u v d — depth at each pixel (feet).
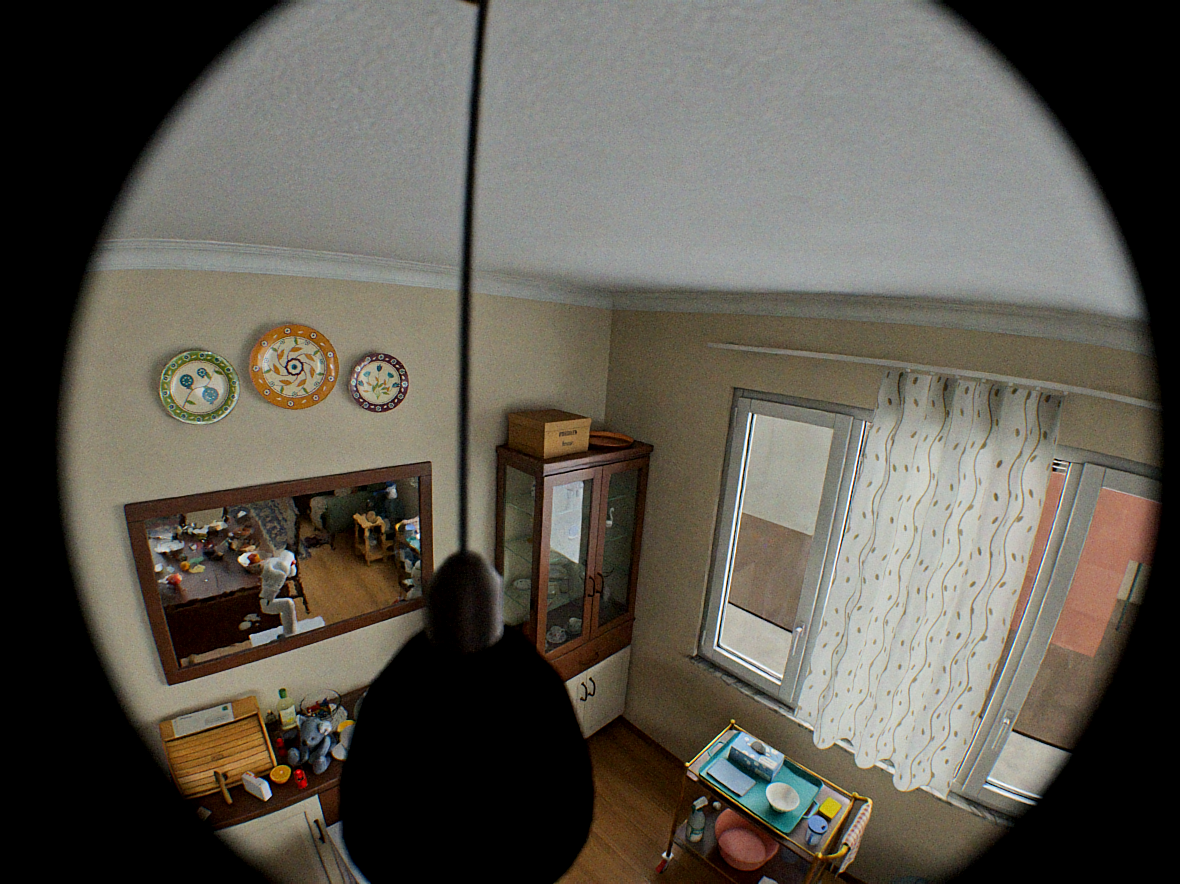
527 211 3.021
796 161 1.781
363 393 6.297
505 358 7.812
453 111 1.557
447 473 7.512
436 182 2.446
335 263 5.624
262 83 1.267
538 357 8.276
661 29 1.029
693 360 8.104
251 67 1.148
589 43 1.112
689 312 8.053
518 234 3.829
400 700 0.776
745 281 5.633
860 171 1.784
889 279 4.283
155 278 4.398
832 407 6.677
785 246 3.419
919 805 6.082
